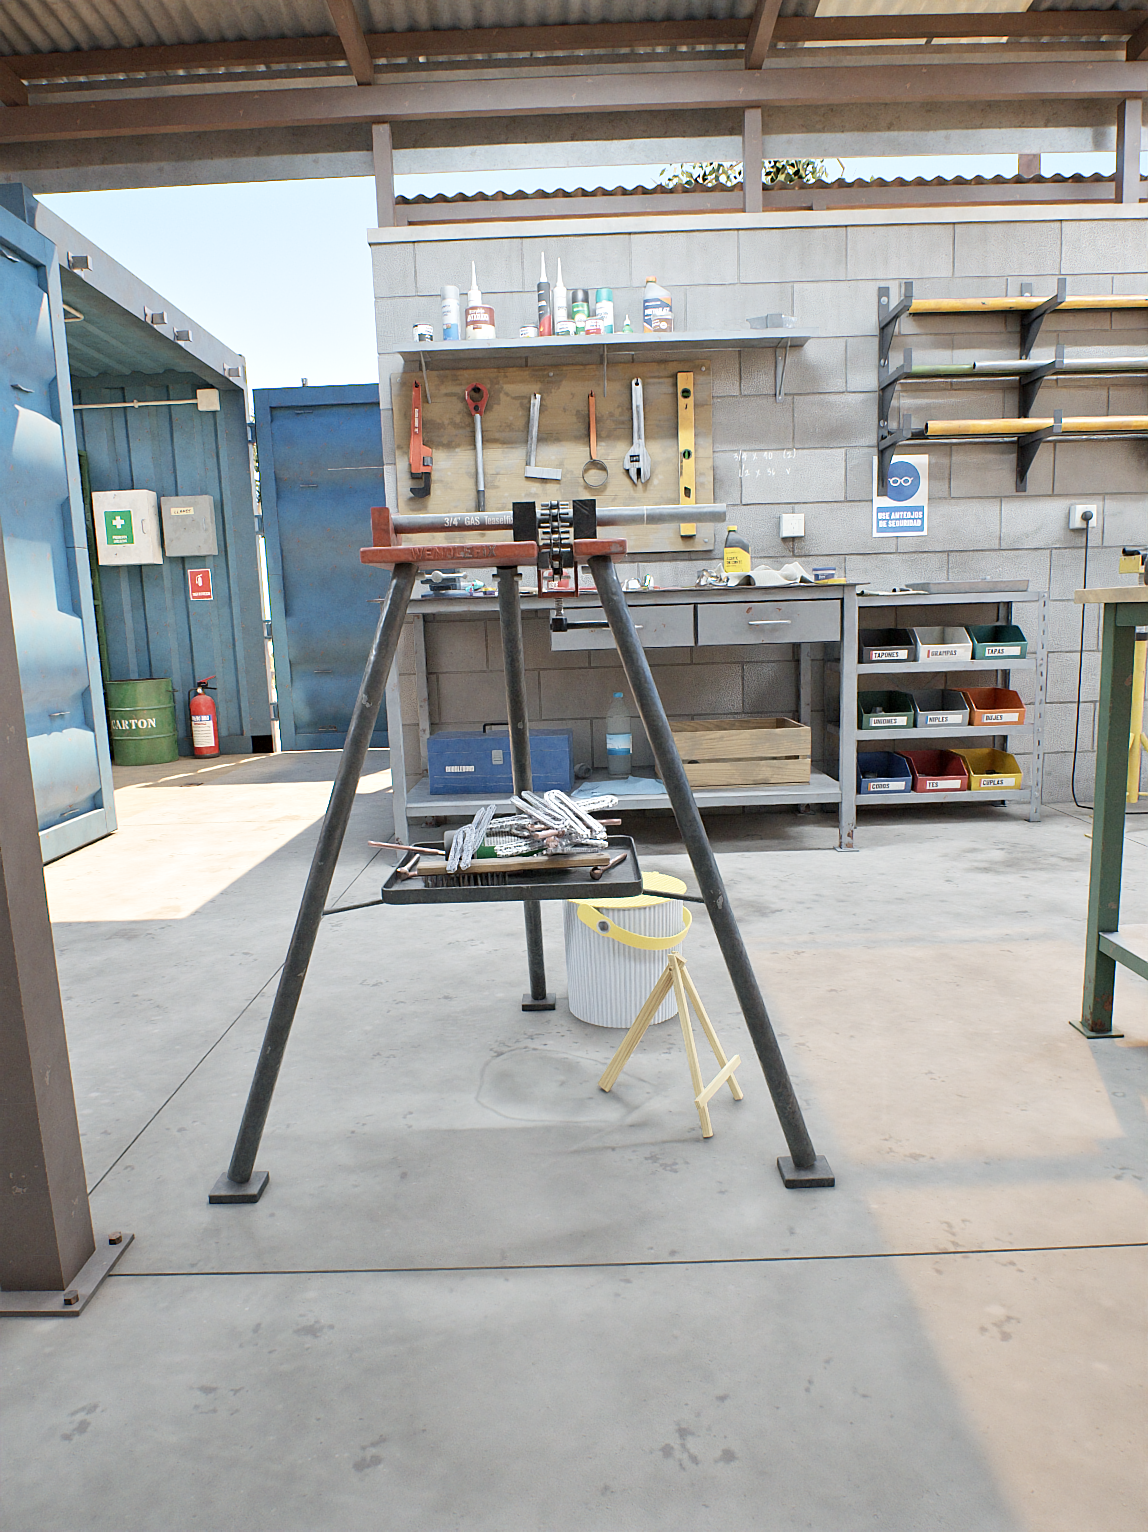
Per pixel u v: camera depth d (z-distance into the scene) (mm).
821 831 3540
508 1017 1979
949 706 3700
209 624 6217
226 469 6059
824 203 3671
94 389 5982
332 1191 1385
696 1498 876
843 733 3177
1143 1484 866
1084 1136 1452
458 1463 922
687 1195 1347
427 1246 1255
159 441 6067
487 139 3628
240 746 6343
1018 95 3436
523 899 1390
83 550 3747
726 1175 1391
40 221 3674
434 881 1507
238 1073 1767
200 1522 865
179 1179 1426
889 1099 1589
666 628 3122
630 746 3624
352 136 3629
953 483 3689
